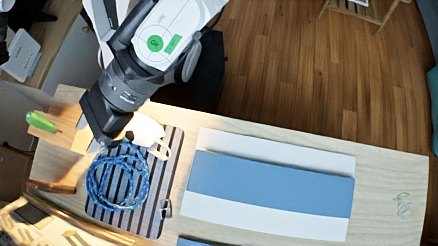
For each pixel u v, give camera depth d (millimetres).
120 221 510
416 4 1575
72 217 499
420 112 1237
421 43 1421
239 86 1302
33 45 771
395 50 1388
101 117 355
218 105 1268
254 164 534
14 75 700
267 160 552
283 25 1439
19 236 350
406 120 1222
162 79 360
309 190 512
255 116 1245
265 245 493
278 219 508
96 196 528
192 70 1040
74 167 554
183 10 268
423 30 1469
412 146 1168
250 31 1423
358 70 1332
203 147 565
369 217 502
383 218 498
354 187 529
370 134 1200
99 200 525
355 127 1216
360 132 1206
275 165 533
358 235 489
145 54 291
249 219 509
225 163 536
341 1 1317
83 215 513
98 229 492
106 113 350
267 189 515
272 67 1338
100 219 510
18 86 844
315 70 1331
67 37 885
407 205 503
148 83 331
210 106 1085
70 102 615
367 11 1296
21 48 703
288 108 1257
